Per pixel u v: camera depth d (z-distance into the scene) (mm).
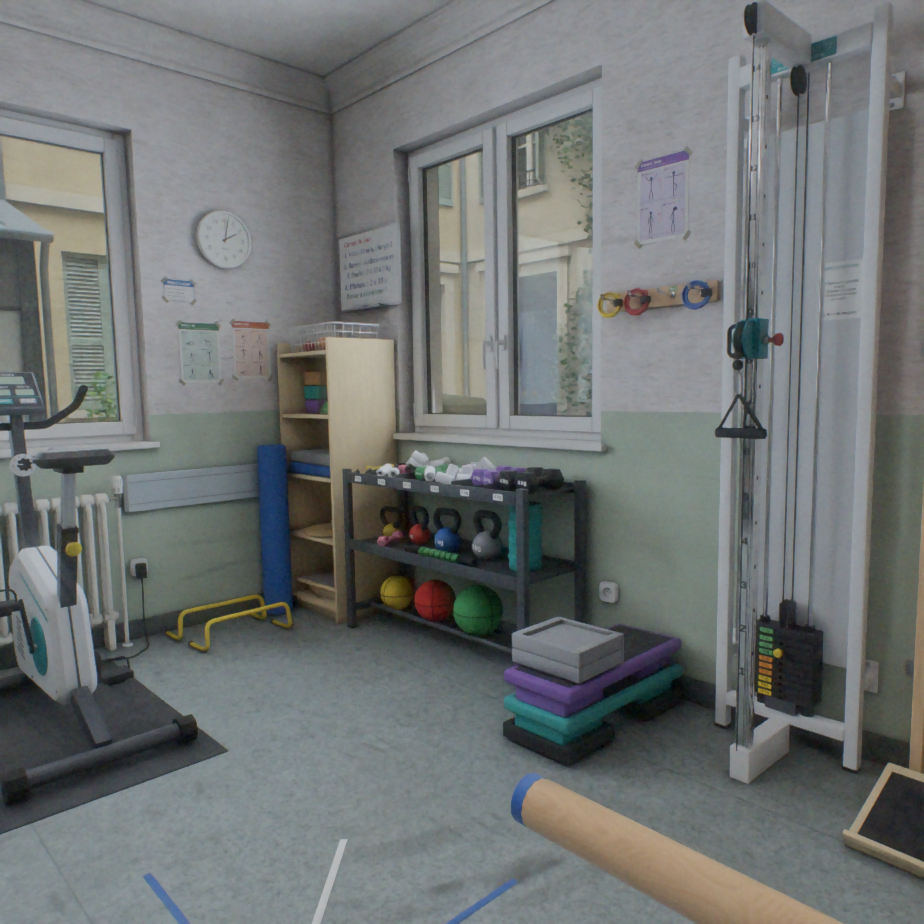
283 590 3912
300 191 4027
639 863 526
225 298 3778
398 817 2043
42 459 2199
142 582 3539
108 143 3420
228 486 3836
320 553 4214
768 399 2341
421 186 3773
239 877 1802
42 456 2207
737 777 2204
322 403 3916
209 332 3731
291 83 3901
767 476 2362
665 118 2638
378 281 3921
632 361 2825
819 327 2206
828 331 2229
